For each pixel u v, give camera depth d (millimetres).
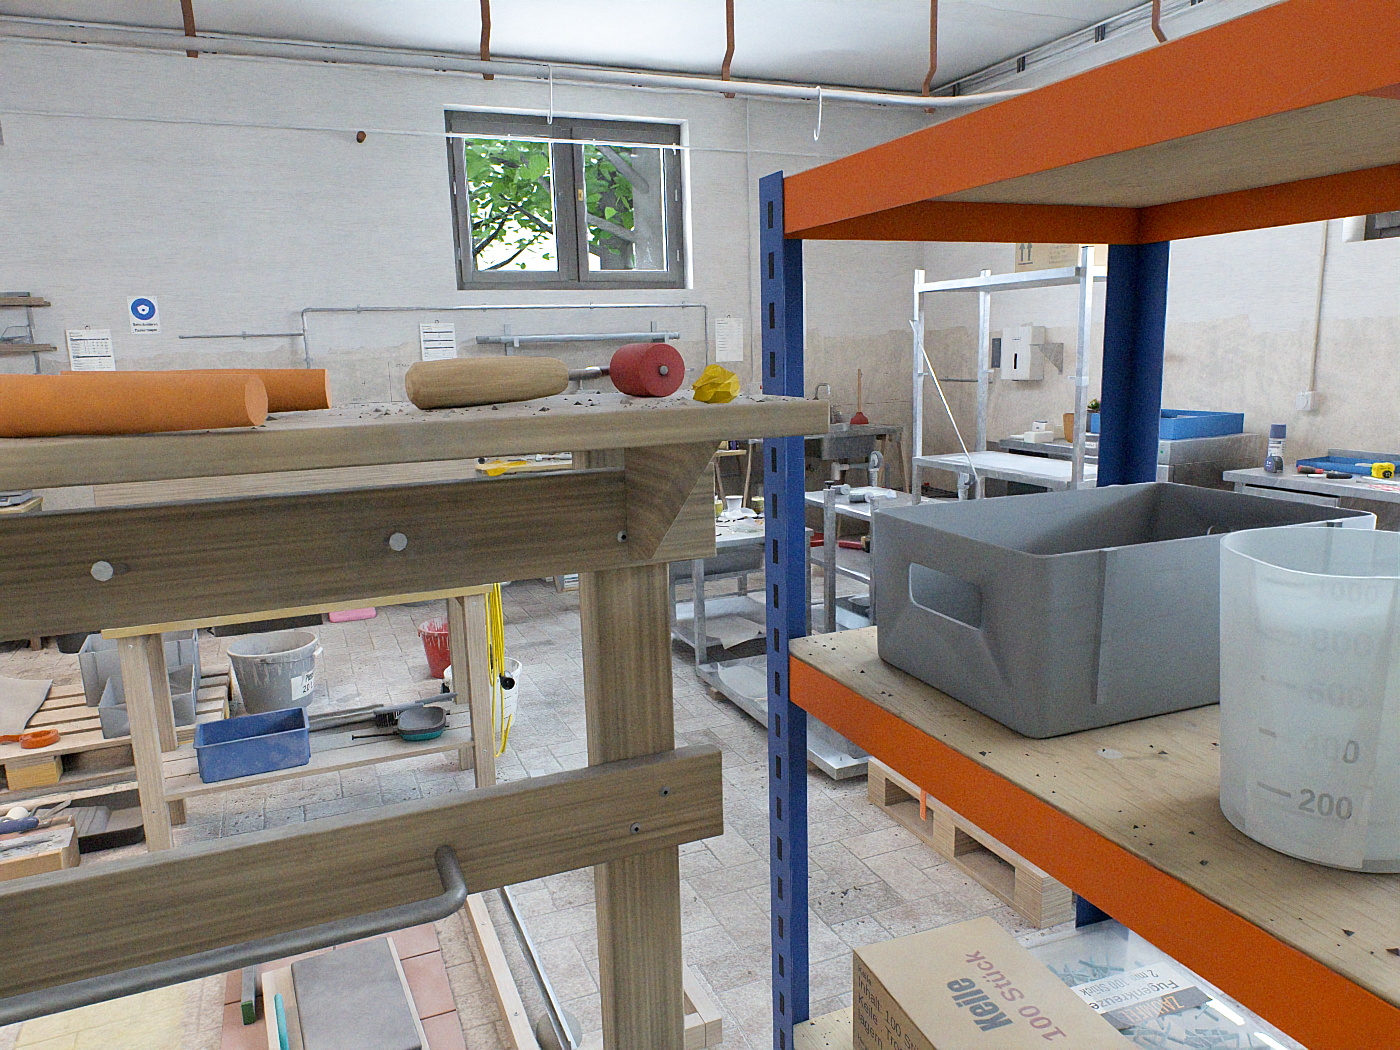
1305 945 405
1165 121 423
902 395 7535
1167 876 463
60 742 3489
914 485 4363
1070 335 6116
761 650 4777
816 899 2632
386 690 4363
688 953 2414
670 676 738
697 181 6623
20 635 552
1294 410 4807
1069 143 474
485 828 679
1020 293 6492
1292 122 554
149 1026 2206
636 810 723
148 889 600
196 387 428
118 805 3263
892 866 2786
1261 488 4240
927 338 7467
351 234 5842
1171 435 4678
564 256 6487
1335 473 4156
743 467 6970
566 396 687
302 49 3742
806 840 888
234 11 5080
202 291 5588
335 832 639
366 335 5966
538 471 6518
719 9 5261
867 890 2668
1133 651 628
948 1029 757
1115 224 909
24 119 5141
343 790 3373
